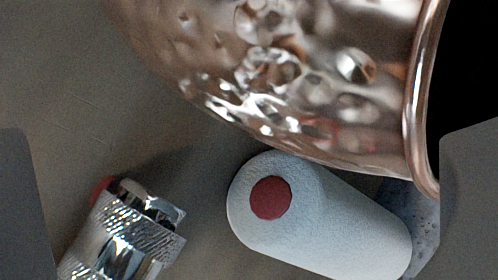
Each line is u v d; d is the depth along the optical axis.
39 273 0.095
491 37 0.198
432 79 0.202
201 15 0.141
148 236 0.196
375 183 0.355
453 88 0.198
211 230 0.263
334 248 0.264
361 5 0.126
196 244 0.259
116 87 0.201
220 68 0.145
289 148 0.159
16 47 0.169
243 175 0.257
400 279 0.354
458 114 0.192
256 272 0.299
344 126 0.141
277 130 0.151
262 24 0.134
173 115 0.224
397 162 0.145
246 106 0.149
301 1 0.129
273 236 0.247
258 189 0.252
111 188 0.213
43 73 0.178
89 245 0.195
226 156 0.254
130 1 0.156
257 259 0.296
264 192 0.251
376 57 0.128
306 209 0.245
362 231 0.276
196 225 0.255
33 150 0.185
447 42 0.206
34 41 0.172
